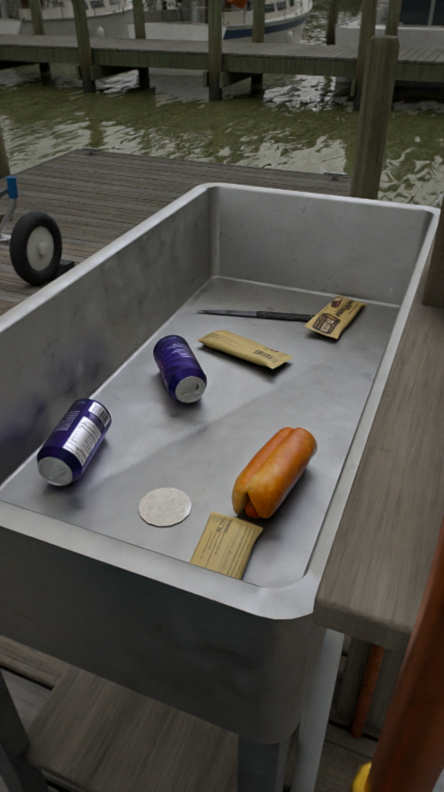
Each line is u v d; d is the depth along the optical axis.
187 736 0.892
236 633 0.423
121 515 0.704
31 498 0.727
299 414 0.864
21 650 1.248
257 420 0.852
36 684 1.191
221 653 0.445
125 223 4.695
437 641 0.154
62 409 0.838
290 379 0.938
